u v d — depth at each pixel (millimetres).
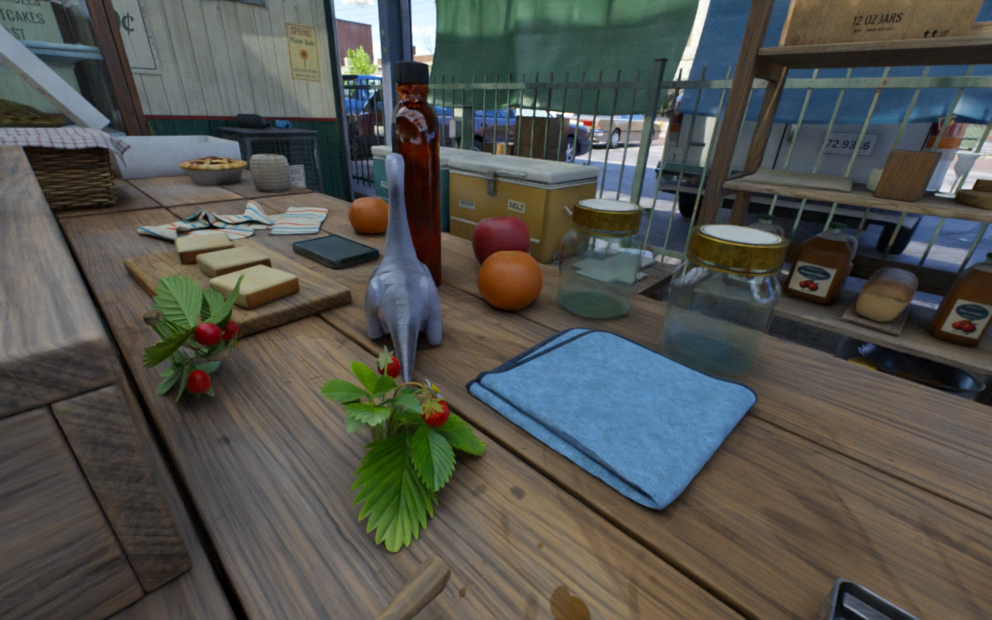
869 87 1817
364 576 175
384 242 603
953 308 1144
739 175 1485
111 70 1148
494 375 286
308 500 207
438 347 343
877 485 228
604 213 359
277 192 906
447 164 2188
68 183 680
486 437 252
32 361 119
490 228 470
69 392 127
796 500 217
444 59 3843
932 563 189
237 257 424
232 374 300
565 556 186
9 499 125
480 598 169
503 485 220
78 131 808
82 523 140
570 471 229
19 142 615
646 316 412
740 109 1246
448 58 3821
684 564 185
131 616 158
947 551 194
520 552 187
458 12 3639
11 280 162
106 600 154
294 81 3693
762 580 179
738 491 221
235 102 3435
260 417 260
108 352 131
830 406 291
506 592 171
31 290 154
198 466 224
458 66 3783
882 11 1045
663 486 208
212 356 320
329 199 860
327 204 816
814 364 341
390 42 3834
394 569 178
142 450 147
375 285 312
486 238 471
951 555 193
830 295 1358
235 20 3266
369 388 218
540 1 3050
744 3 2286
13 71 963
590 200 401
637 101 2722
